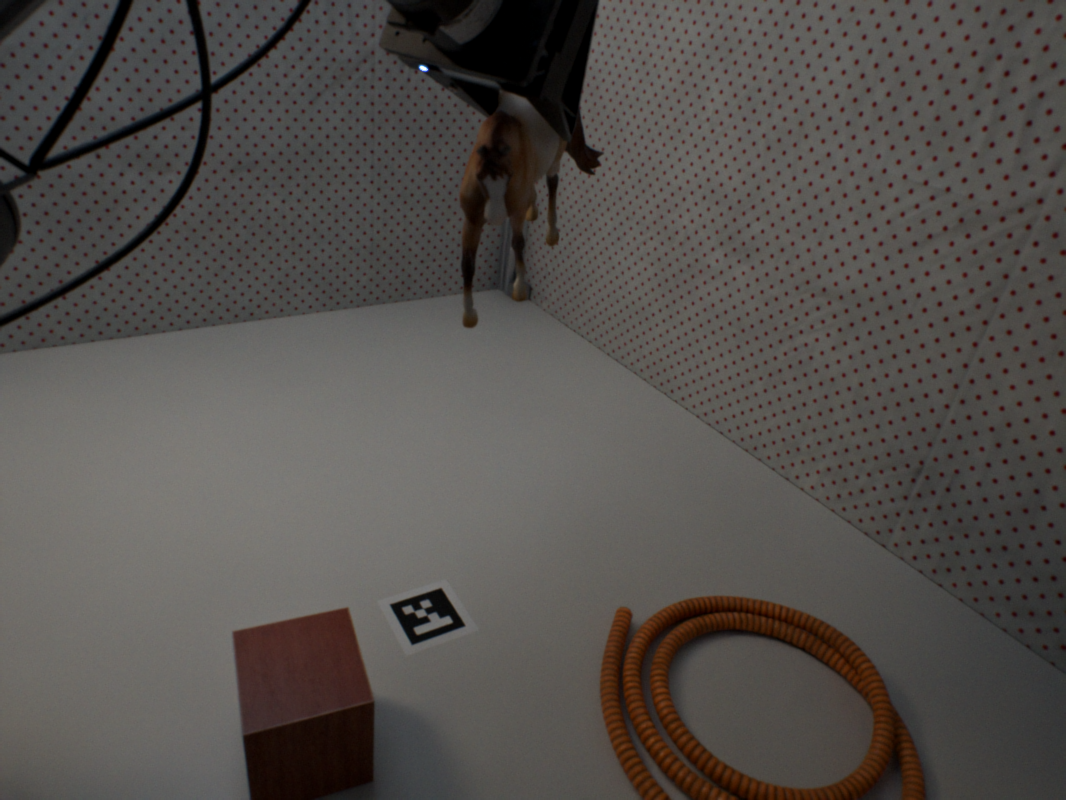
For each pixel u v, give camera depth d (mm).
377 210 1089
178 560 644
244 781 482
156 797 467
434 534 710
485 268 1241
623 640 606
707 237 893
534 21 392
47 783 467
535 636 614
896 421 732
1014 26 585
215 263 999
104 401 845
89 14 802
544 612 639
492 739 528
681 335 961
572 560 700
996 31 596
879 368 737
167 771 482
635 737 542
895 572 736
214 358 958
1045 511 633
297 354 992
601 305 1089
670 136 912
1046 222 592
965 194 639
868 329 739
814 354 797
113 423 810
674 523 765
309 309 1105
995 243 626
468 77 421
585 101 1034
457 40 392
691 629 622
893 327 716
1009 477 652
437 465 808
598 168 1037
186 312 1009
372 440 836
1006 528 663
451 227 1169
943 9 626
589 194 1064
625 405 970
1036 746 574
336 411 880
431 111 1061
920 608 695
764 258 829
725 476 851
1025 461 639
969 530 691
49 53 800
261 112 941
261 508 715
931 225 668
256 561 654
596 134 1027
